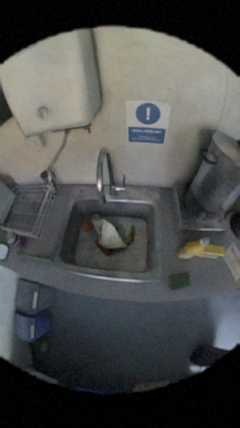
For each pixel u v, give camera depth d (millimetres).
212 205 446
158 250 587
